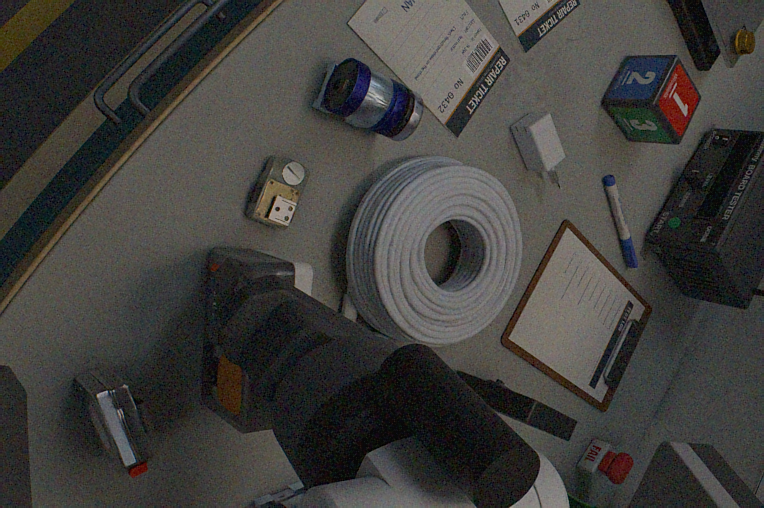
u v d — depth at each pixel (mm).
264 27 443
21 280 337
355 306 541
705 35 910
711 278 917
